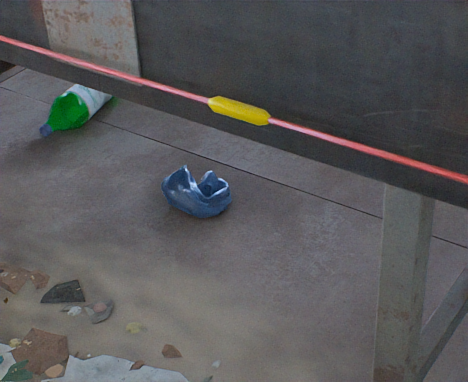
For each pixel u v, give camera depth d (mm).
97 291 1755
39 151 2216
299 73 1037
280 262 1800
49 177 2113
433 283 1721
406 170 1017
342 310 1671
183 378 1546
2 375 1575
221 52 1094
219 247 1852
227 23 1063
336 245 1836
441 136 962
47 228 1941
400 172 1024
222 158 2143
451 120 944
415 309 1156
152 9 1127
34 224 1956
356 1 937
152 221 1942
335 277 1751
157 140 2231
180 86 1172
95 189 2060
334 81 1011
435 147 975
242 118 1052
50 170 2139
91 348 1621
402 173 1023
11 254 1870
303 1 978
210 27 1083
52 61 1311
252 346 1604
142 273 1794
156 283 1765
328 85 1020
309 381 1525
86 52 1245
